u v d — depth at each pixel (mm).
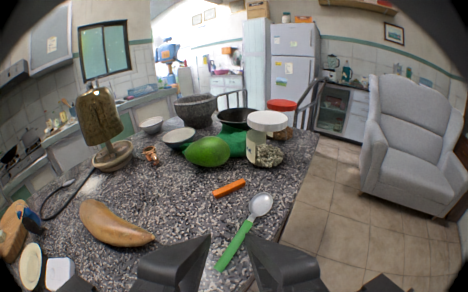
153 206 239
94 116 255
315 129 2126
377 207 920
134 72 1657
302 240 854
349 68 1653
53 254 89
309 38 1462
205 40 3067
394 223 719
